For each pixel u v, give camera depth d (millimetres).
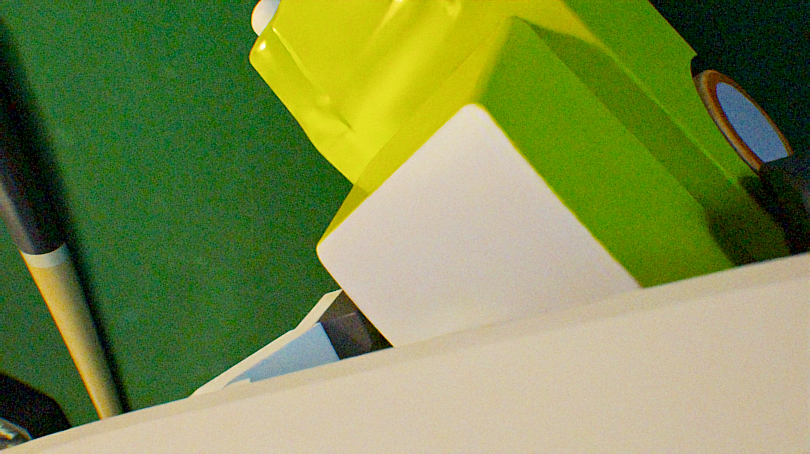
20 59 221
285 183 195
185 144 207
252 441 50
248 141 190
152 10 172
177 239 255
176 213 241
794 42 104
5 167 247
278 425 51
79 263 326
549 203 64
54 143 251
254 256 234
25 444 82
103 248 298
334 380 54
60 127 240
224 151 199
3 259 375
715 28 107
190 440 56
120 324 359
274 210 208
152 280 295
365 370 53
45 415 566
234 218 223
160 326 331
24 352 502
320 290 227
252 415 55
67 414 586
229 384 87
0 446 645
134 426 66
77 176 261
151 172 230
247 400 59
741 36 107
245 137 189
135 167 233
